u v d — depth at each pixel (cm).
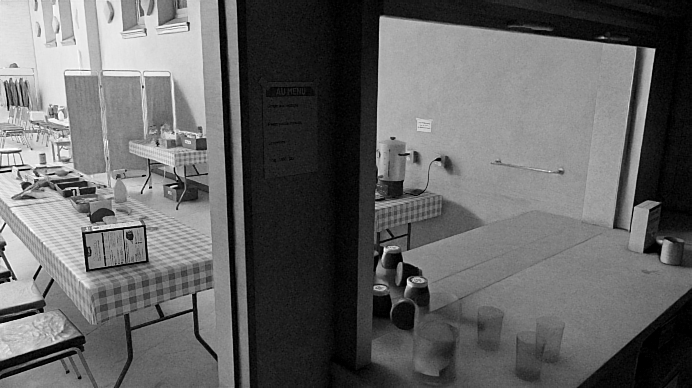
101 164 719.6
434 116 414.2
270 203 115.7
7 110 1350.7
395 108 444.3
